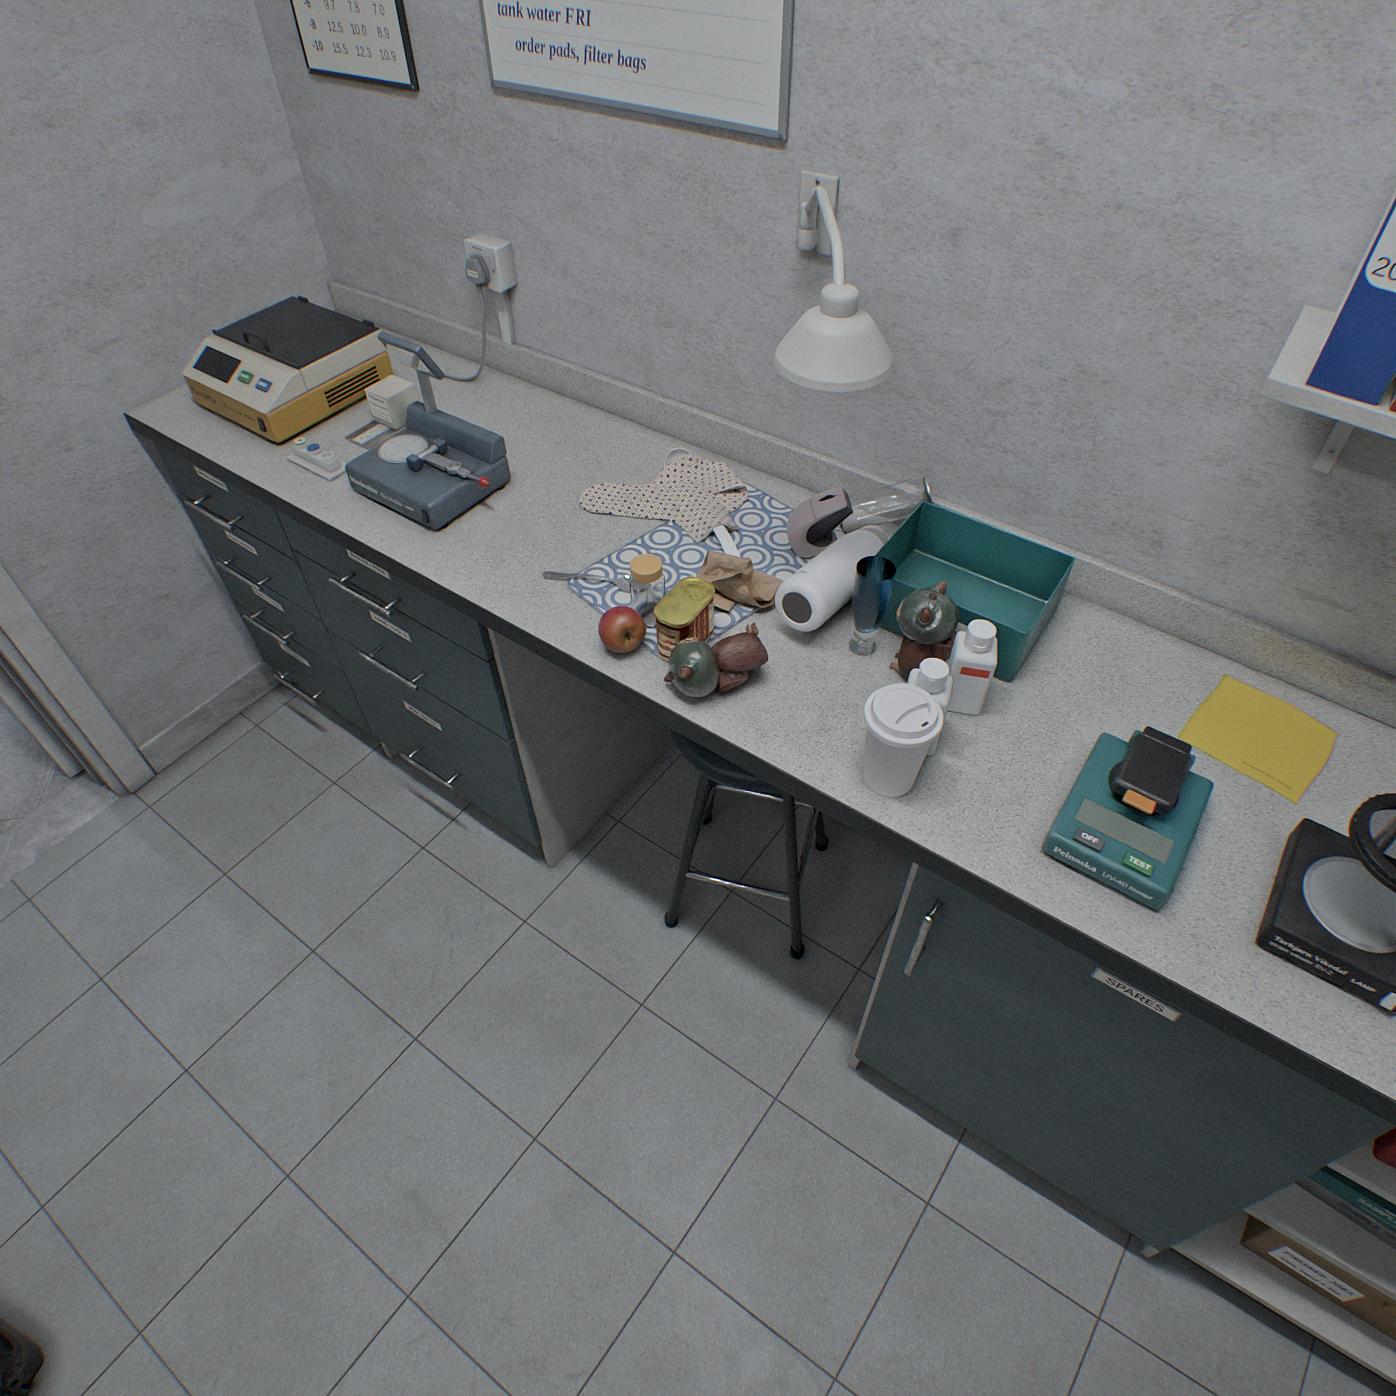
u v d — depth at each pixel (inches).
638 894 79.50
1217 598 50.25
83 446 69.97
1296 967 38.41
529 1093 67.89
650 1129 66.08
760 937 76.60
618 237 59.58
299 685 91.18
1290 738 47.17
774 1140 65.48
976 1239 60.75
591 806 82.37
